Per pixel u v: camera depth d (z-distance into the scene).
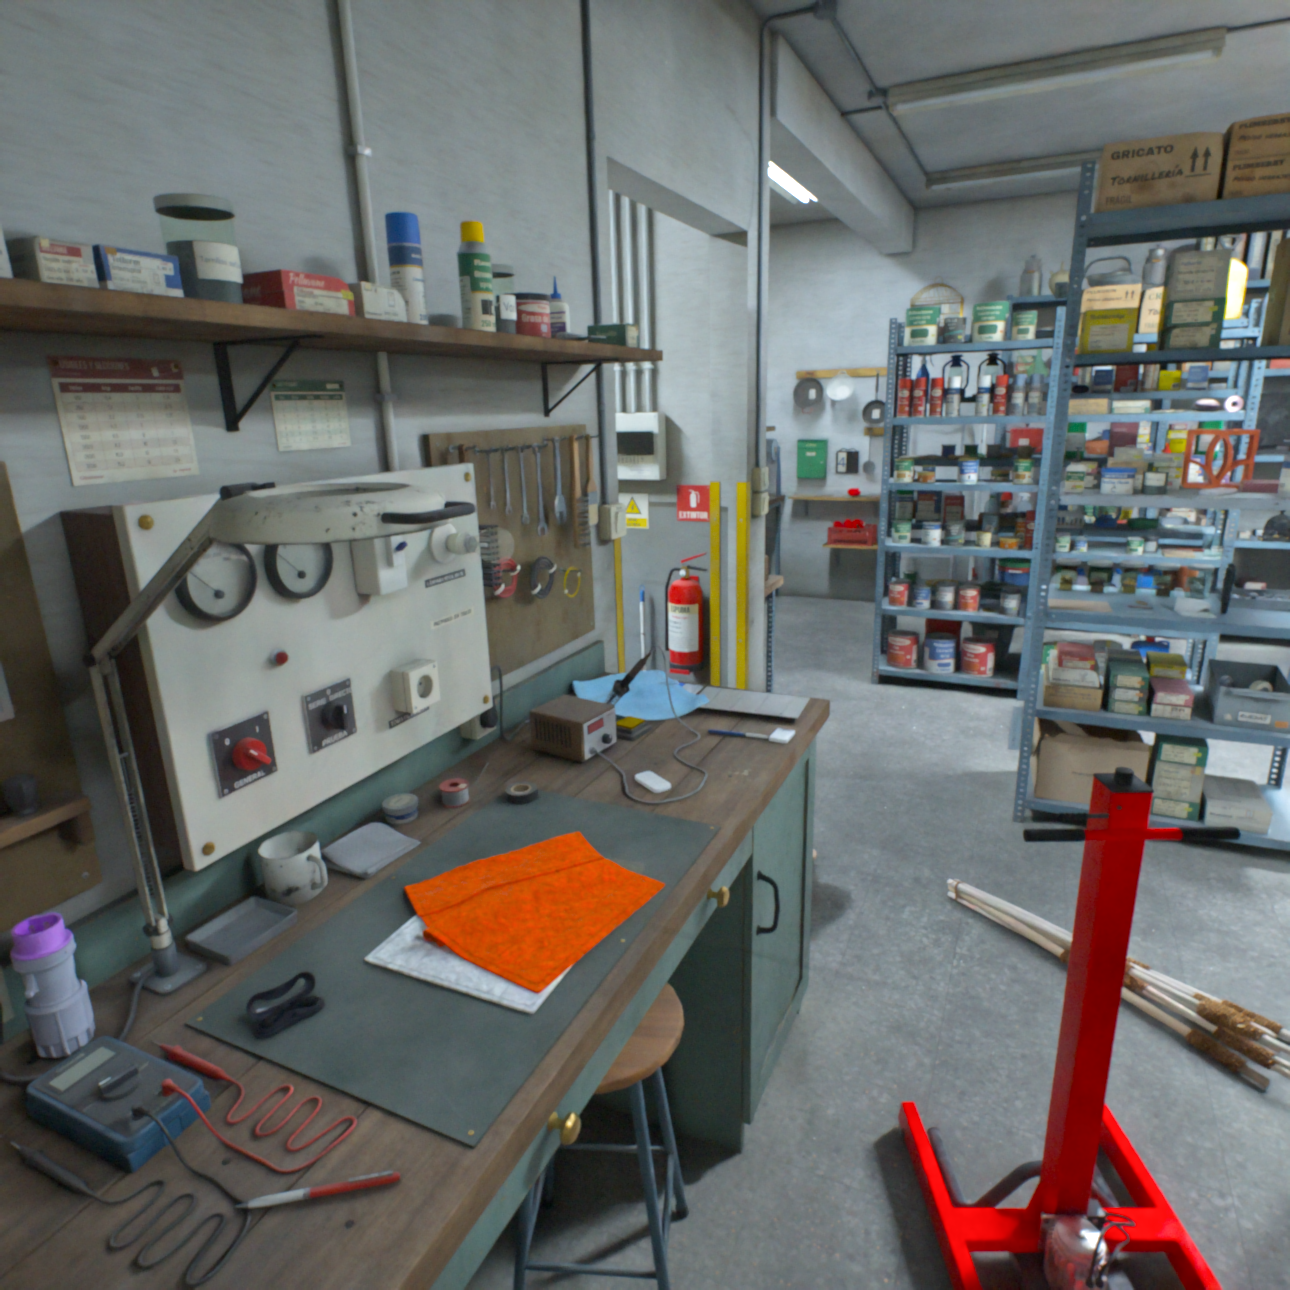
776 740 1.775
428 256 1.523
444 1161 0.806
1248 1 2.896
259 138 1.187
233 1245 0.727
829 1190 1.748
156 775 1.047
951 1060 2.082
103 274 0.857
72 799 0.982
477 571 1.513
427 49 1.471
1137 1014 2.219
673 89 2.361
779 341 6.585
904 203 5.572
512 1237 1.668
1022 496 6.128
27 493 0.959
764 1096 1.989
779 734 1.795
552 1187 1.714
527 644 1.918
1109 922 1.359
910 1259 1.604
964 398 4.518
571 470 1.970
